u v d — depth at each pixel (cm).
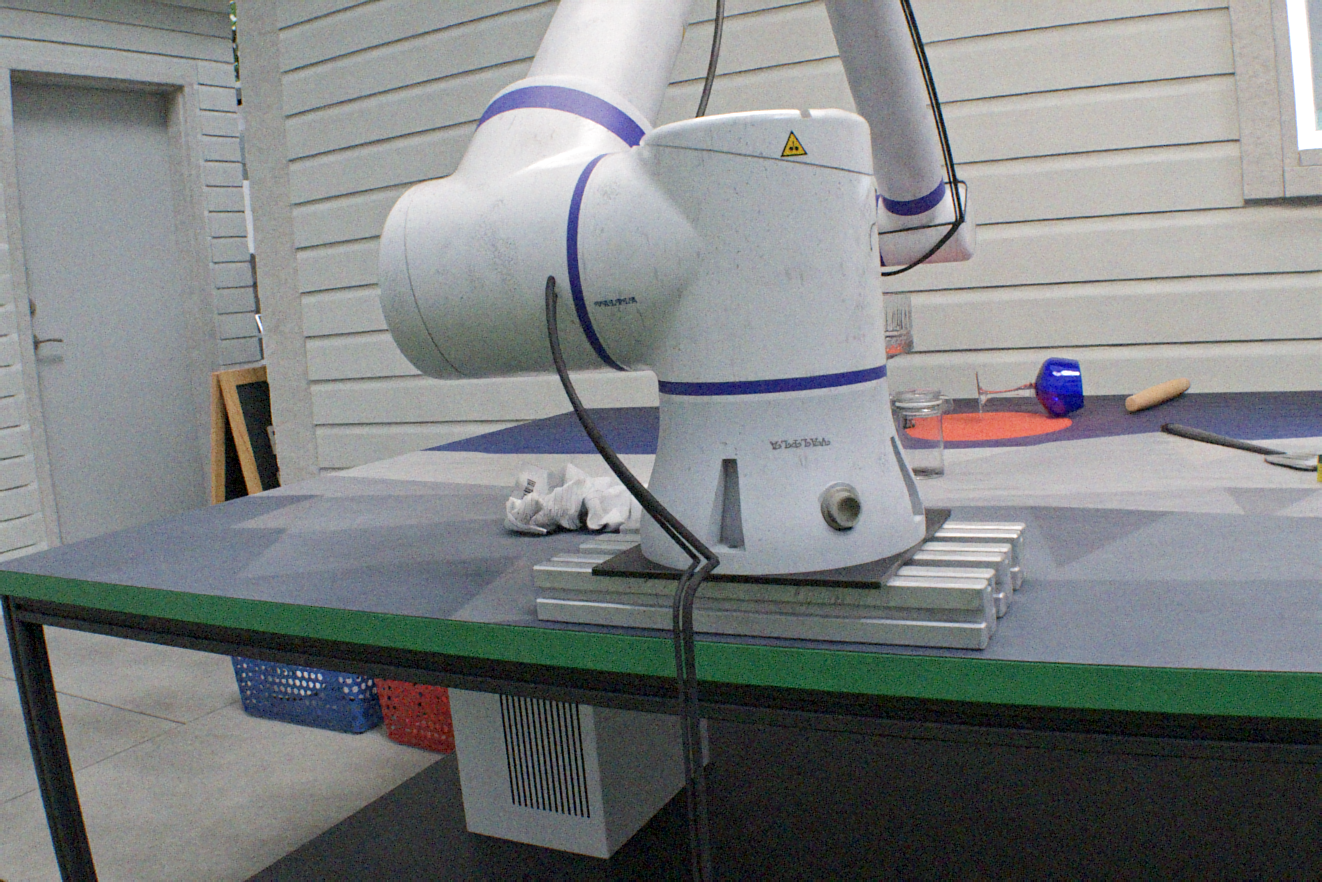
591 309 73.6
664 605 74.4
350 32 261.5
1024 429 148.8
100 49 420.2
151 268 459.4
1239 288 180.2
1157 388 160.1
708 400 70.5
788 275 68.0
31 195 406.0
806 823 148.9
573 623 77.5
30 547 396.3
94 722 268.4
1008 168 195.9
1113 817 139.9
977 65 195.1
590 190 73.4
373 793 220.7
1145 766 153.4
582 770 142.8
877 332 72.2
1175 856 127.8
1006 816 144.3
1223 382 183.7
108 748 250.4
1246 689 56.5
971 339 203.9
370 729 256.4
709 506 70.1
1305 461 105.7
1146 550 82.4
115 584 99.5
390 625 83.6
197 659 318.9
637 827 150.8
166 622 98.1
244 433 309.2
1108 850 131.7
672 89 224.6
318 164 272.8
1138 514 94.2
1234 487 100.9
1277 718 56.8
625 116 83.9
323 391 283.6
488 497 130.8
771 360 68.7
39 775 114.4
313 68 269.2
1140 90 182.6
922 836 141.7
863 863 136.5
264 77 277.9
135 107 448.9
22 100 400.1
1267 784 142.1
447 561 99.5
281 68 273.7
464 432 263.6
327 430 285.1
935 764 163.1
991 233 199.3
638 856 143.7
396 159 260.6
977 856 134.8
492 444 179.7
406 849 149.5
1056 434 142.2
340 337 278.0
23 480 393.7
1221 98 176.2
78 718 271.7
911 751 168.7
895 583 66.3
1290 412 143.3
